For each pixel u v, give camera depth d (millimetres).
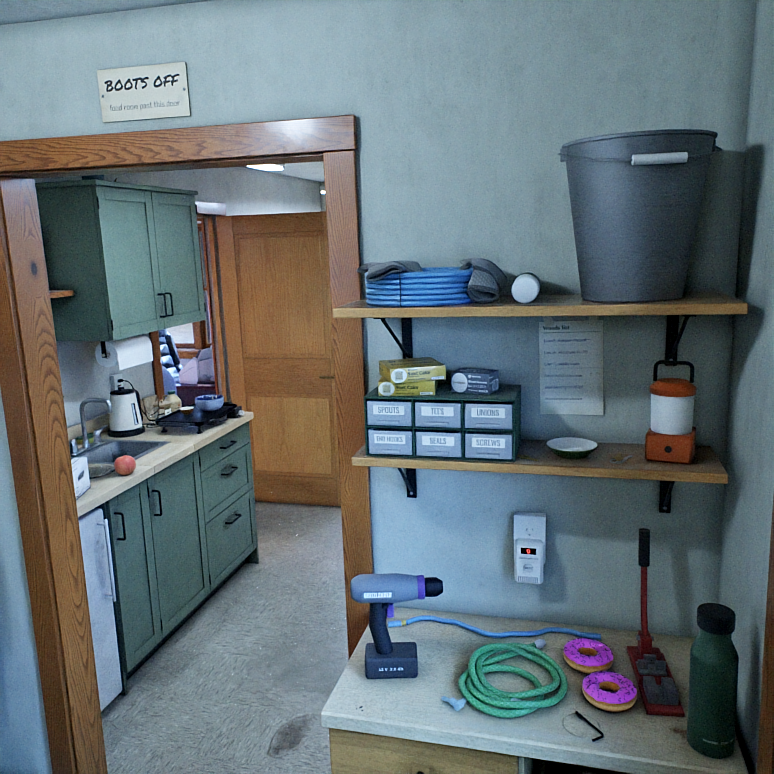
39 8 1723
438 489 1794
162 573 3268
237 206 5215
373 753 1492
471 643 1701
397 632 1760
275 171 5708
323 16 1637
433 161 1638
